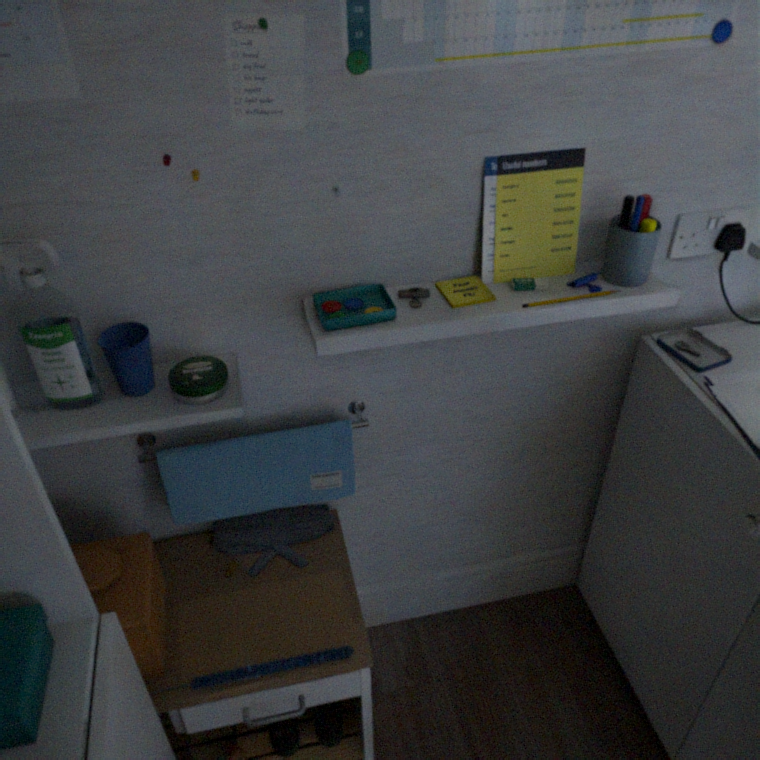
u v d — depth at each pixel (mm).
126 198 1009
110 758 781
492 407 1419
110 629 879
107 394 1121
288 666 1176
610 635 1654
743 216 1260
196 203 1036
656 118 1118
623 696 1607
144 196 1013
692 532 1263
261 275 1129
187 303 1130
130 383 1091
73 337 1017
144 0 870
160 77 925
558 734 1542
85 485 1307
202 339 1176
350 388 1308
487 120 1058
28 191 974
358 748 1454
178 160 993
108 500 1341
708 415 1167
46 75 892
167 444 1292
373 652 1703
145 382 1103
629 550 1502
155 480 1337
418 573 1696
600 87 1067
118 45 892
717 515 1184
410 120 1032
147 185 1005
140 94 932
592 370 1418
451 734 1545
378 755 1513
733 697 1216
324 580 1328
